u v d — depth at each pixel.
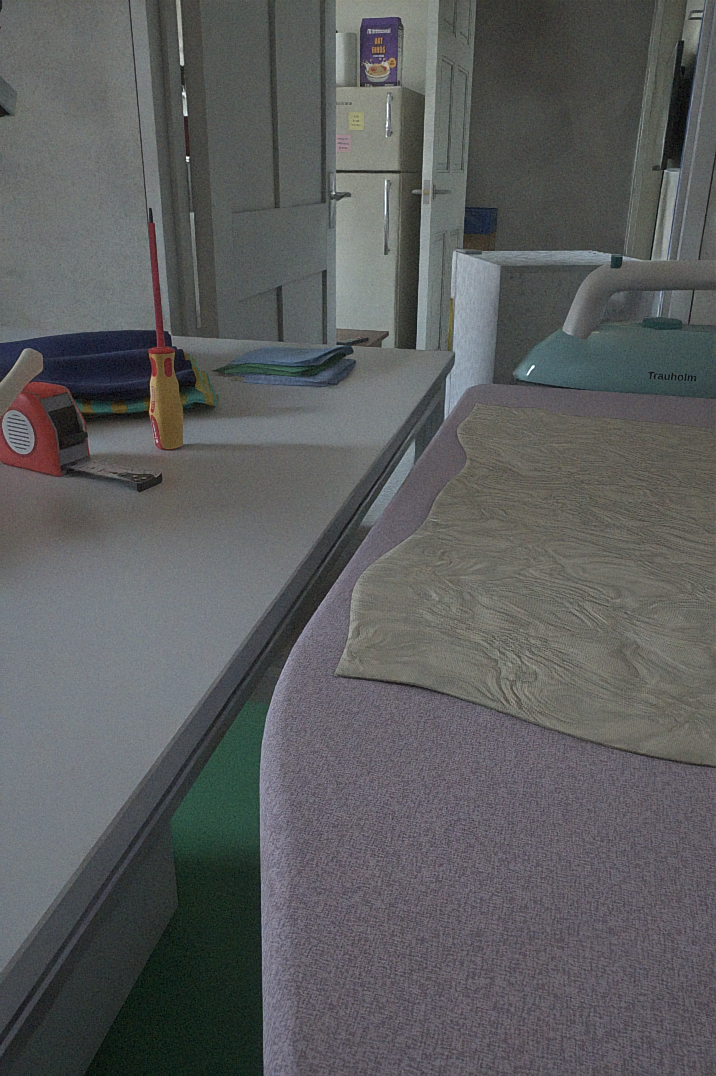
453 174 4.262
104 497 0.649
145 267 1.646
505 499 0.585
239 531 0.591
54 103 1.569
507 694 0.366
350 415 0.875
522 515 0.557
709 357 0.872
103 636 0.457
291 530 0.594
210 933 1.045
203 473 0.703
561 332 0.939
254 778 1.311
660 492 0.602
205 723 0.409
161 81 1.541
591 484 0.616
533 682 0.375
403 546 0.509
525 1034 0.223
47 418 0.674
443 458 0.670
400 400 0.934
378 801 0.305
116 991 0.933
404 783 0.314
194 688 0.412
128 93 1.528
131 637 0.456
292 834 0.289
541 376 0.951
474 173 6.720
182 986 0.977
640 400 0.849
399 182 4.129
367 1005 0.230
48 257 1.690
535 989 0.235
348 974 0.239
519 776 0.318
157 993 0.968
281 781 0.315
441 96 3.819
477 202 6.797
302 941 0.249
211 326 1.791
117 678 0.419
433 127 3.723
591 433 0.735
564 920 0.257
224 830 1.208
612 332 0.912
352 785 0.313
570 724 0.346
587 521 0.550
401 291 4.440
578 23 6.160
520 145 6.561
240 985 0.979
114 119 1.552
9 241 1.699
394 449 0.817
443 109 3.891
